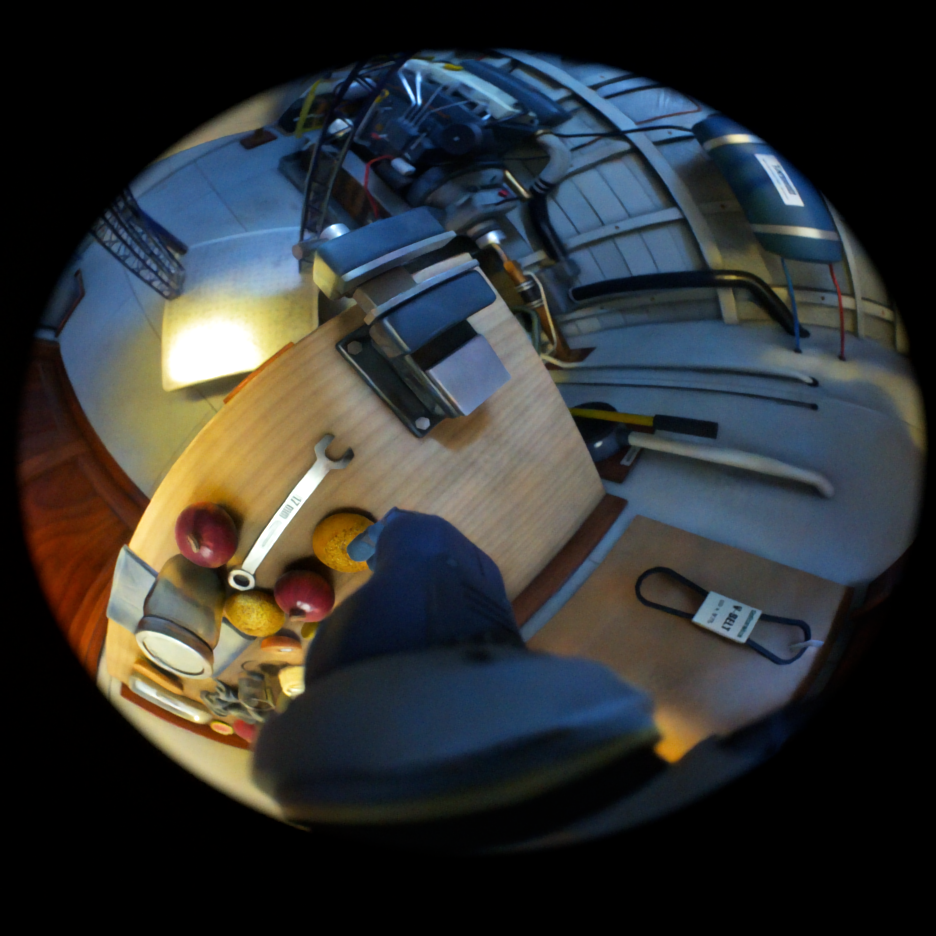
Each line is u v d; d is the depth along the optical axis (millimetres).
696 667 185
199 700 134
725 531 317
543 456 390
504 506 372
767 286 391
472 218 671
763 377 444
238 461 196
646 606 307
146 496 611
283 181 527
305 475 227
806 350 357
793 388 355
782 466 267
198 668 80
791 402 345
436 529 88
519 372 336
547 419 379
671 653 226
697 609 253
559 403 385
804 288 286
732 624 182
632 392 730
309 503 240
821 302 247
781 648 109
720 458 365
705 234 447
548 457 396
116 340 375
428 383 217
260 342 677
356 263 130
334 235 152
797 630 108
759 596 196
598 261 907
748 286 449
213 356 597
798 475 239
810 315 341
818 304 275
